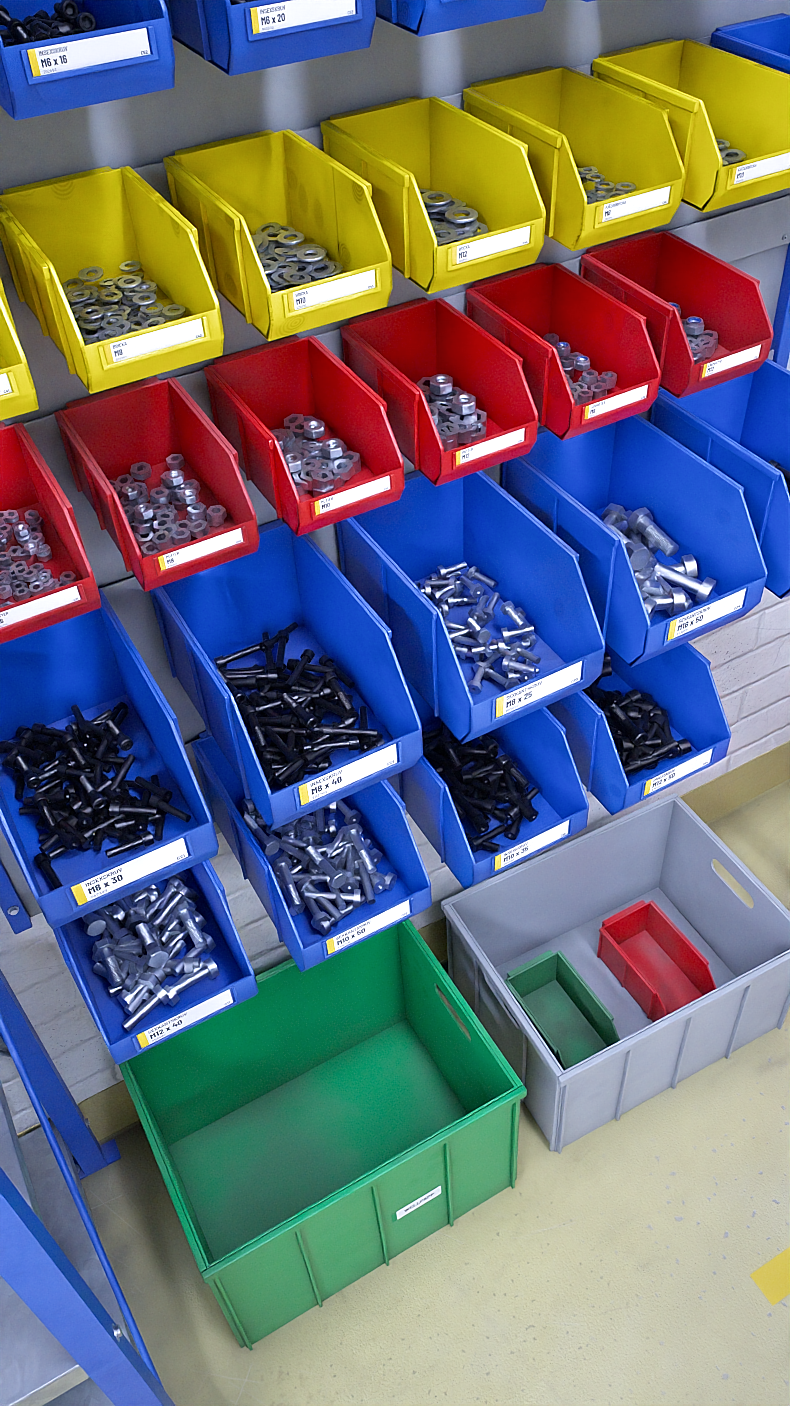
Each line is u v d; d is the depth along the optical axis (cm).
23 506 87.1
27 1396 84.0
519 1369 126.8
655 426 116.8
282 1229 113.9
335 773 88.4
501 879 151.1
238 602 103.6
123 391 85.5
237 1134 148.9
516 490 110.0
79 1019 132.2
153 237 74.6
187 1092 142.6
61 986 126.9
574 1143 145.7
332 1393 126.2
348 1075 154.2
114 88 58.9
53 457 86.1
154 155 77.3
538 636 106.7
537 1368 126.8
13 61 55.3
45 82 56.6
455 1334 129.9
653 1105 148.9
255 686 100.1
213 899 104.0
